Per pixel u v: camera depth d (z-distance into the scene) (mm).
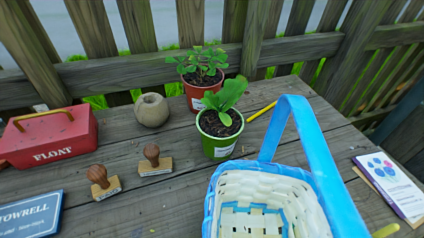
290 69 792
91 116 423
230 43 613
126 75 528
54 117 399
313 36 687
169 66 555
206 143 377
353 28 690
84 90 515
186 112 510
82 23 451
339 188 134
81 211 330
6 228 294
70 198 344
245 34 559
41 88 442
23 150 347
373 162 423
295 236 290
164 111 442
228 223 322
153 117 429
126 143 431
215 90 452
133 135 448
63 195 336
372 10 633
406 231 335
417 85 550
